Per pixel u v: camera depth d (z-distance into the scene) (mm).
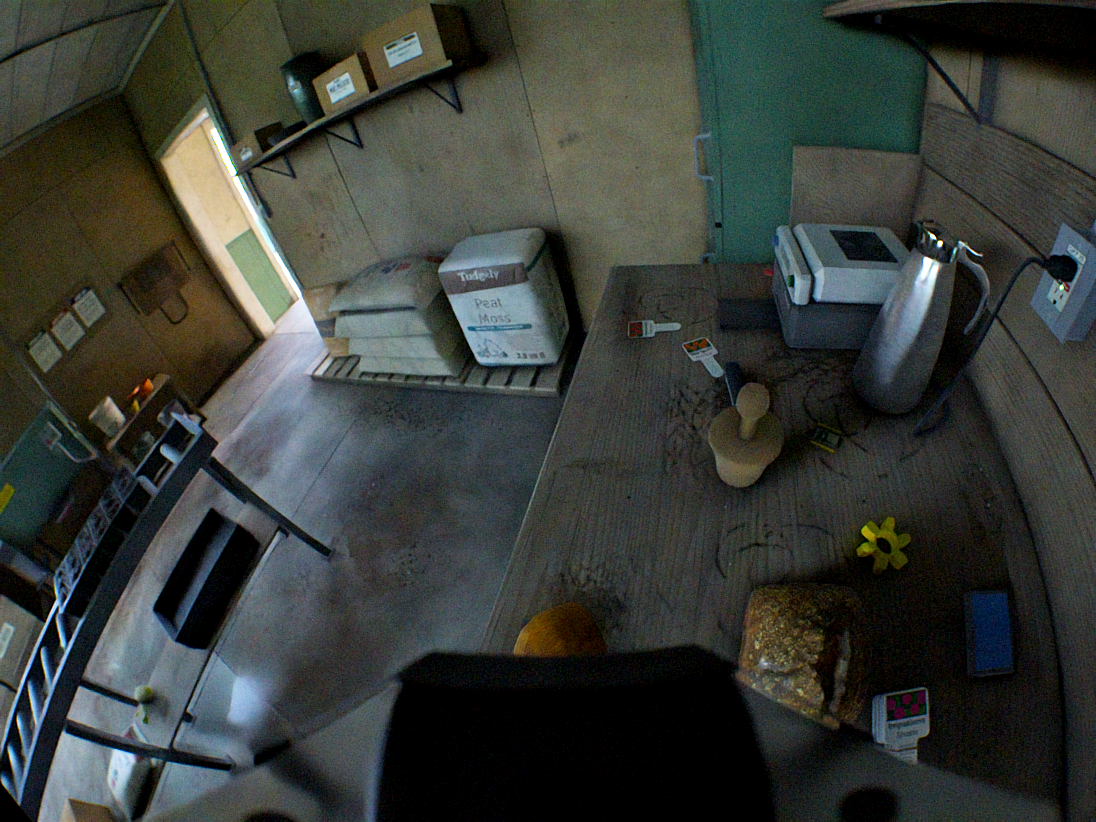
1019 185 316
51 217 1254
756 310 755
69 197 1373
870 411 528
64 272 1454
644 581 438
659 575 440
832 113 640
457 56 1199
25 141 837
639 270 984
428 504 1592
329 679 1029
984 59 300
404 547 1446
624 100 1350
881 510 412
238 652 1092
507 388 1977
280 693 969
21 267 1070
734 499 491
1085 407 223
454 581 1306
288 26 1262
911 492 413
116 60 1156
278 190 2034
